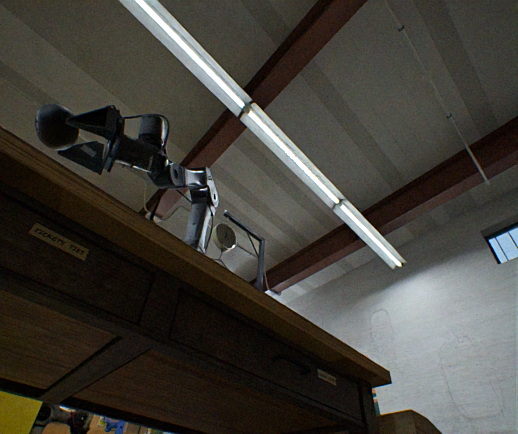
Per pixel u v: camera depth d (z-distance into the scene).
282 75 2.188
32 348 0.636
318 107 2.677
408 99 2.587
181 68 2.511
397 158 2.991
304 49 2.063
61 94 2.719
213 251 4.161
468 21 2.179
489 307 2.830
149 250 0.569
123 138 0.662
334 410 0.810
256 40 2.336
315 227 3.729
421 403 2.880
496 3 2.097
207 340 0.616
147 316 0.543
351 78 2.491
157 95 2.682
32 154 0.458
